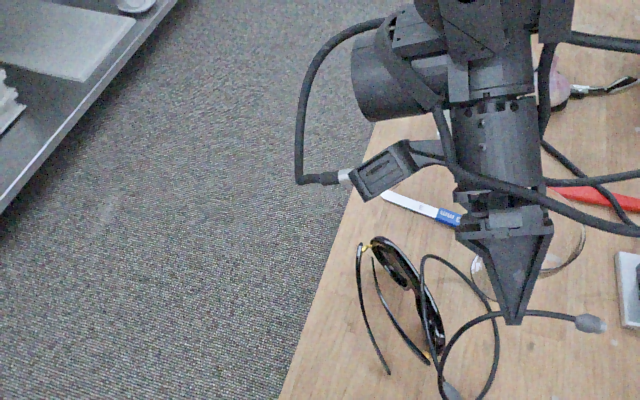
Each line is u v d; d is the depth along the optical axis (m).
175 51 2.060
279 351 1.336
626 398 0.484
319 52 0.410
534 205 0.320
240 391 1.276
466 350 0.511
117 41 1.766
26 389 1.281
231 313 1.398
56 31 1.784
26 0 1.895
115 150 1.749
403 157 0.360
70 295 1.432
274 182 1.665
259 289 1.440
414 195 0.625
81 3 1.910
